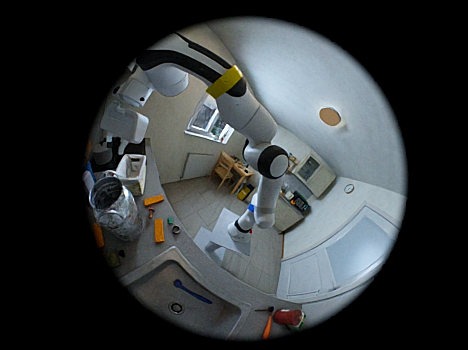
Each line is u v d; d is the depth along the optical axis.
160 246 0.187
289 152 2.111
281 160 0.196
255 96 1.332
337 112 0.424
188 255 0.241
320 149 1.459
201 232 1.041
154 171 0.417
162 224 0.257
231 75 0.077
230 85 0.091
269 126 0.195
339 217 0.878
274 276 0.898
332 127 0.680
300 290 0.408
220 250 0.974
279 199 1.897
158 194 0.349
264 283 0.737
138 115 0.063
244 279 0.724
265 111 0.174
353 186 0.850
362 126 0.247
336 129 0.640
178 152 1.099
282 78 0.542
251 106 0.151
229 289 0.188
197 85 0.561
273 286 0.707
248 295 0.181
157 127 0.583
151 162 0.436
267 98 1.185
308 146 1.846
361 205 0.533
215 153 1.916
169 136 0.802
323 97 0.423
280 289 0.618
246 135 0.227
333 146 0.968
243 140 2.457
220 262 0.816
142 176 0.266
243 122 0.178
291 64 0.287
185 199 1.305
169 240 0.236
